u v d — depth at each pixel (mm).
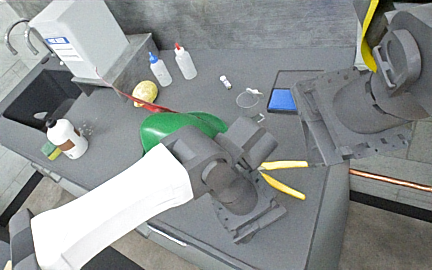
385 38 190
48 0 1267
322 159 315
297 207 520
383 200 1134
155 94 896
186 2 872
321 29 714
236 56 886
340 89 309
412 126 809
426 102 173
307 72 714
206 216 585
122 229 320
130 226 324
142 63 1029
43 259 275
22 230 303
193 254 998
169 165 329
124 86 972
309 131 358
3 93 2042
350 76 318
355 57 715
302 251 471
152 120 659
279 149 612
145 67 1044
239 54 886
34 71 1591
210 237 554
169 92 916
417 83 178
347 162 974
